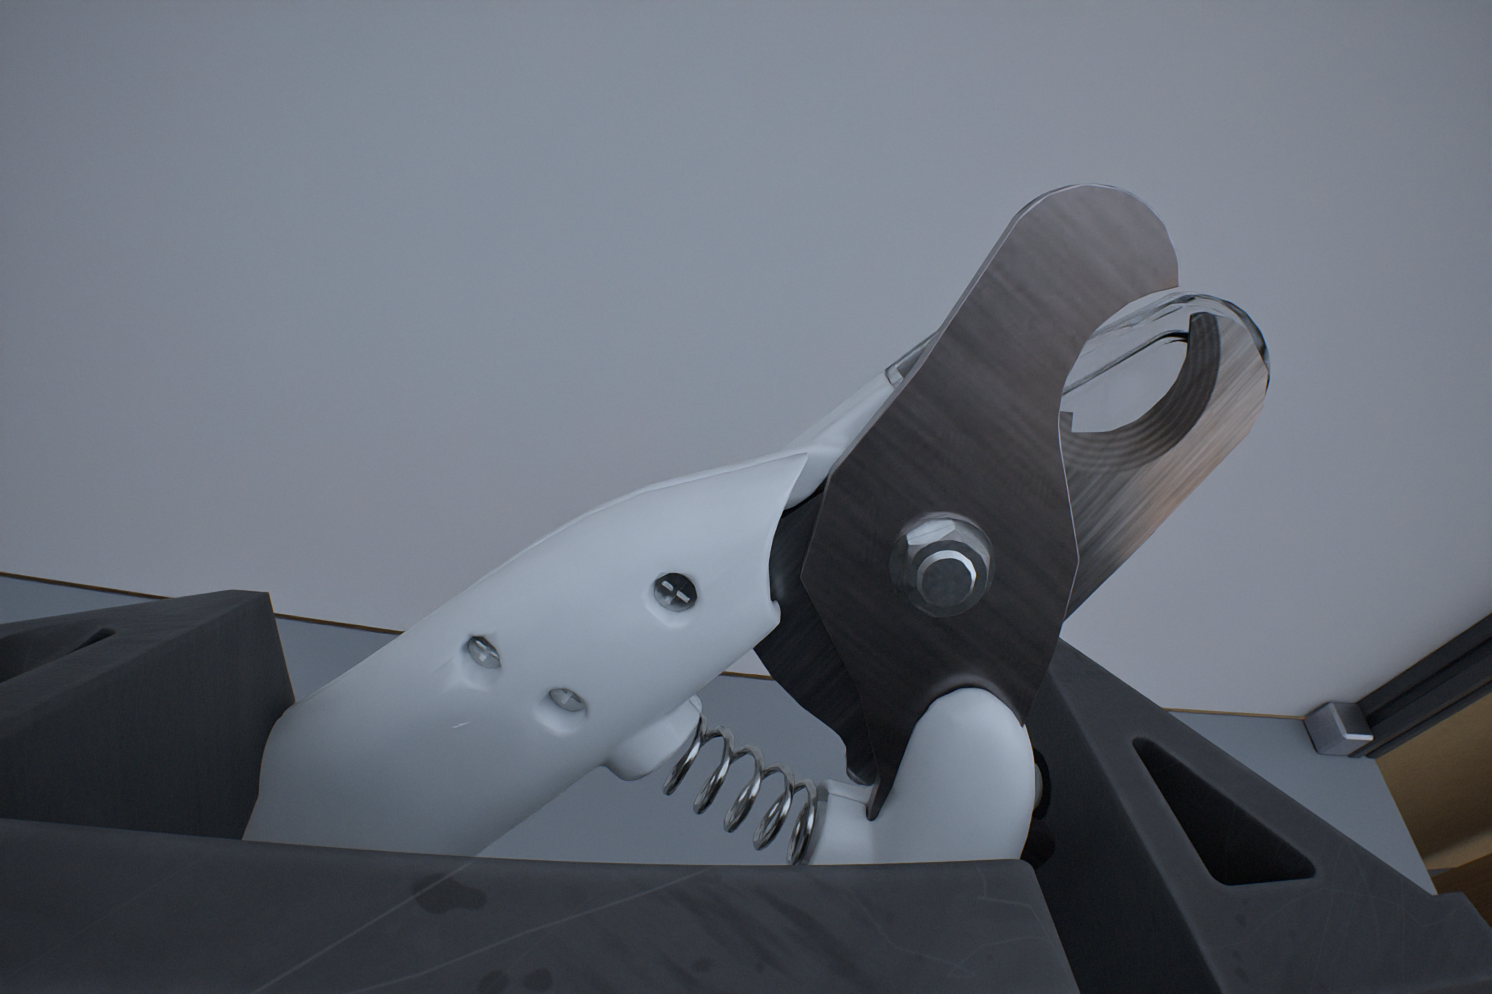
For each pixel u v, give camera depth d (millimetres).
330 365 182
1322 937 61
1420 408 200
